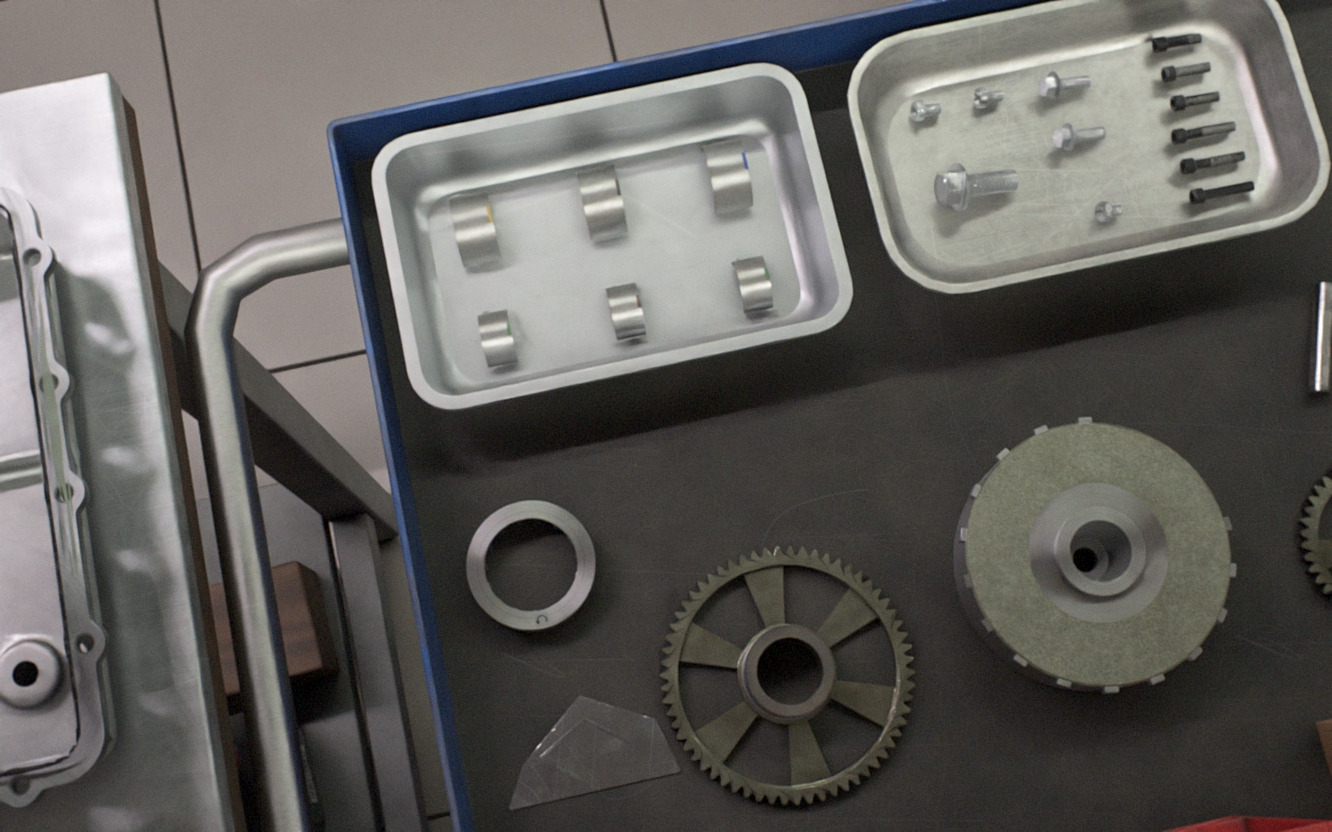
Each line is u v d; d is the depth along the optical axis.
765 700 0.690
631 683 0.715
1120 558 0.703
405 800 1.337
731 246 0.758
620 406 0.742
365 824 1.328
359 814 1.329
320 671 1.302
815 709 0.705
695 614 0.721
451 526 0.730
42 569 0.650
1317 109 0.774
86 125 0.702
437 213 0.761
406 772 1.342
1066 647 0.685
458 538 0.729
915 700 0.713
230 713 1.347
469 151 0.746
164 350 0.707
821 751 0.708
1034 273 0.714
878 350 0.748
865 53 0.737
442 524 0.730
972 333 0.750
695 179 0.765
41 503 0.656
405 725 1.360
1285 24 0.740
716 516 0.731
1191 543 0.695
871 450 0.737
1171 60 0.765
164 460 0.670
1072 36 0.761
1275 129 0.752
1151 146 0.756
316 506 1.328
